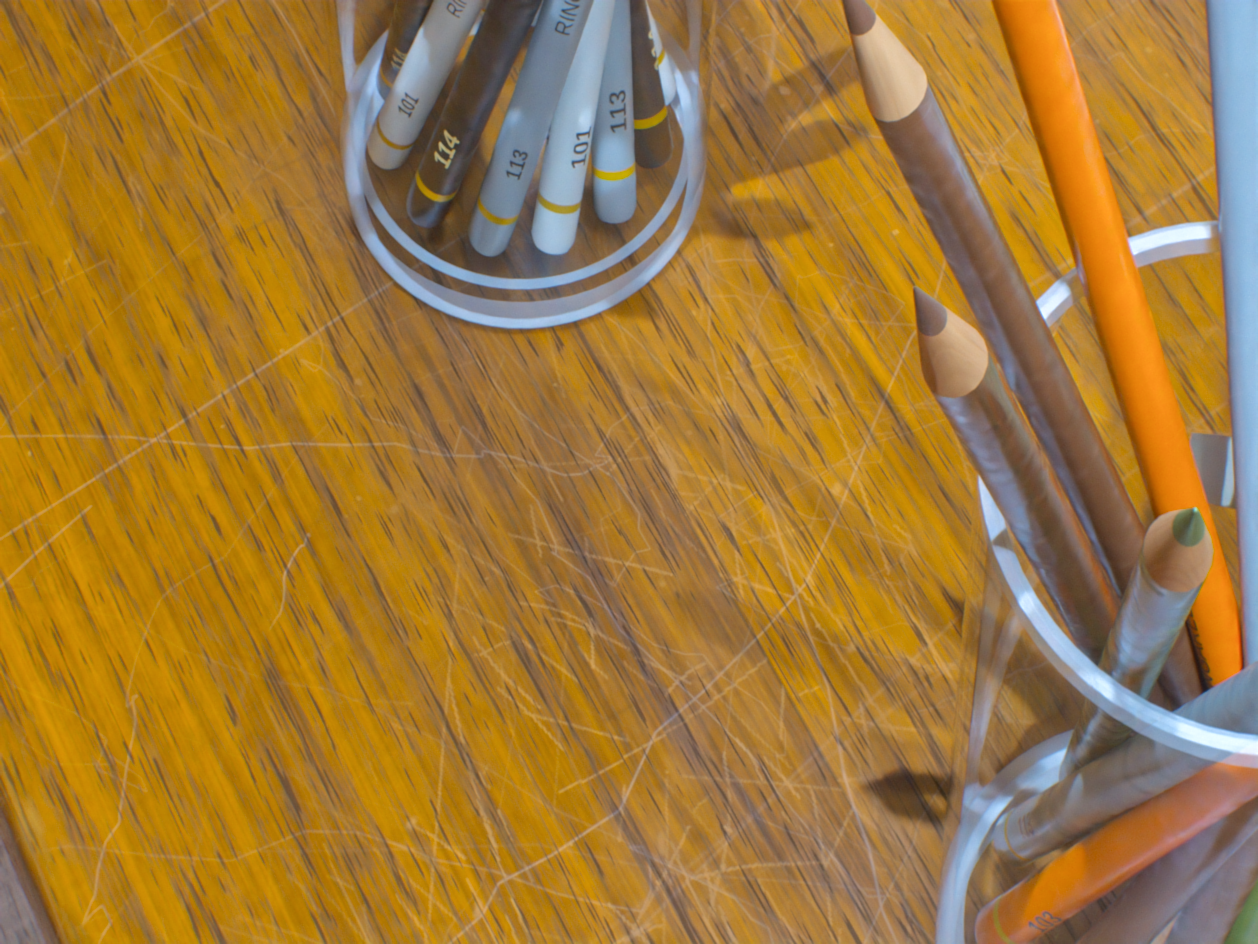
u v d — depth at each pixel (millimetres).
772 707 490
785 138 544
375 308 527
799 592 500
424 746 487
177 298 528
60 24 557
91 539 505
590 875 476
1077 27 556
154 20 557
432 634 496
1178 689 434
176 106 548
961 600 499
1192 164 542
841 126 545
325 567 502
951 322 322
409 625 497
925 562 503
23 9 558
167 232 534
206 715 489
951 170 354
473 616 498
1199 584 319
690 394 518
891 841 479
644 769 485
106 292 528
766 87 550
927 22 557
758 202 537
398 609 498
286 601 499
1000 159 542
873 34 340
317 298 528
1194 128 545
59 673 493
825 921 472
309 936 471
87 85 550
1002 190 539
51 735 487
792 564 503
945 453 513
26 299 528
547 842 479
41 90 549
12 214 536
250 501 508
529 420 516
